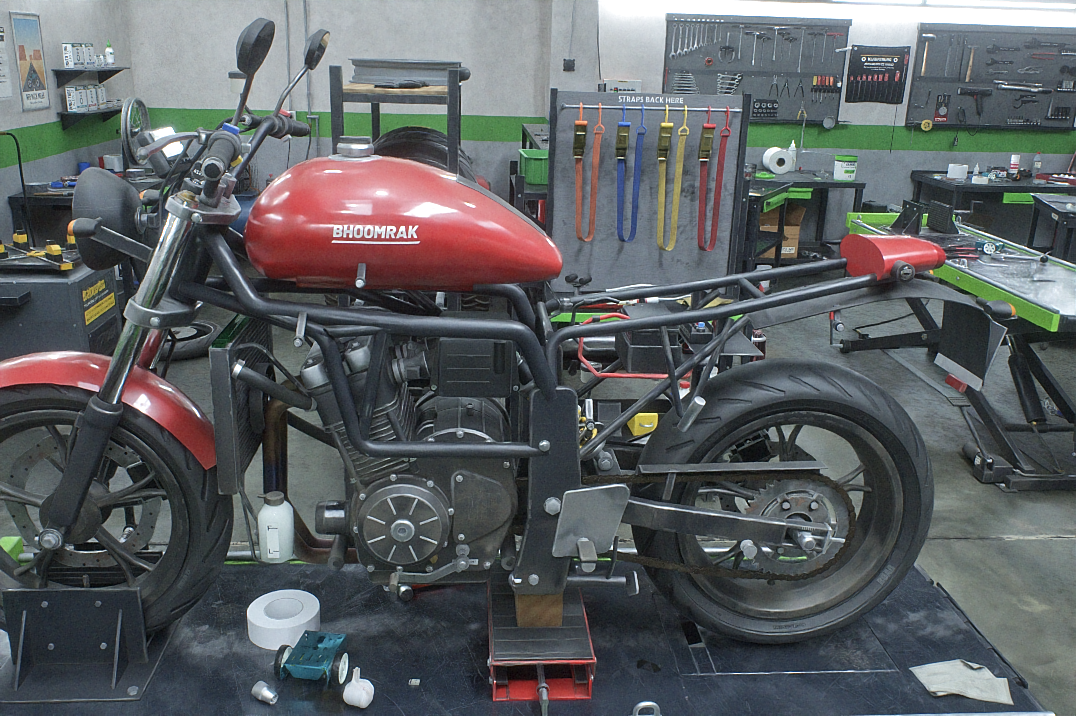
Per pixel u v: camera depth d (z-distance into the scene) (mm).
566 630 1887
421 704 1802
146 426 1755
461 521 1780
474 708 1795
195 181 1678
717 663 1950
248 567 2254
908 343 5244
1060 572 3520
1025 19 8216
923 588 2249
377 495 1716
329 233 1549
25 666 1831
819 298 1790
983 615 3231
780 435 1902
